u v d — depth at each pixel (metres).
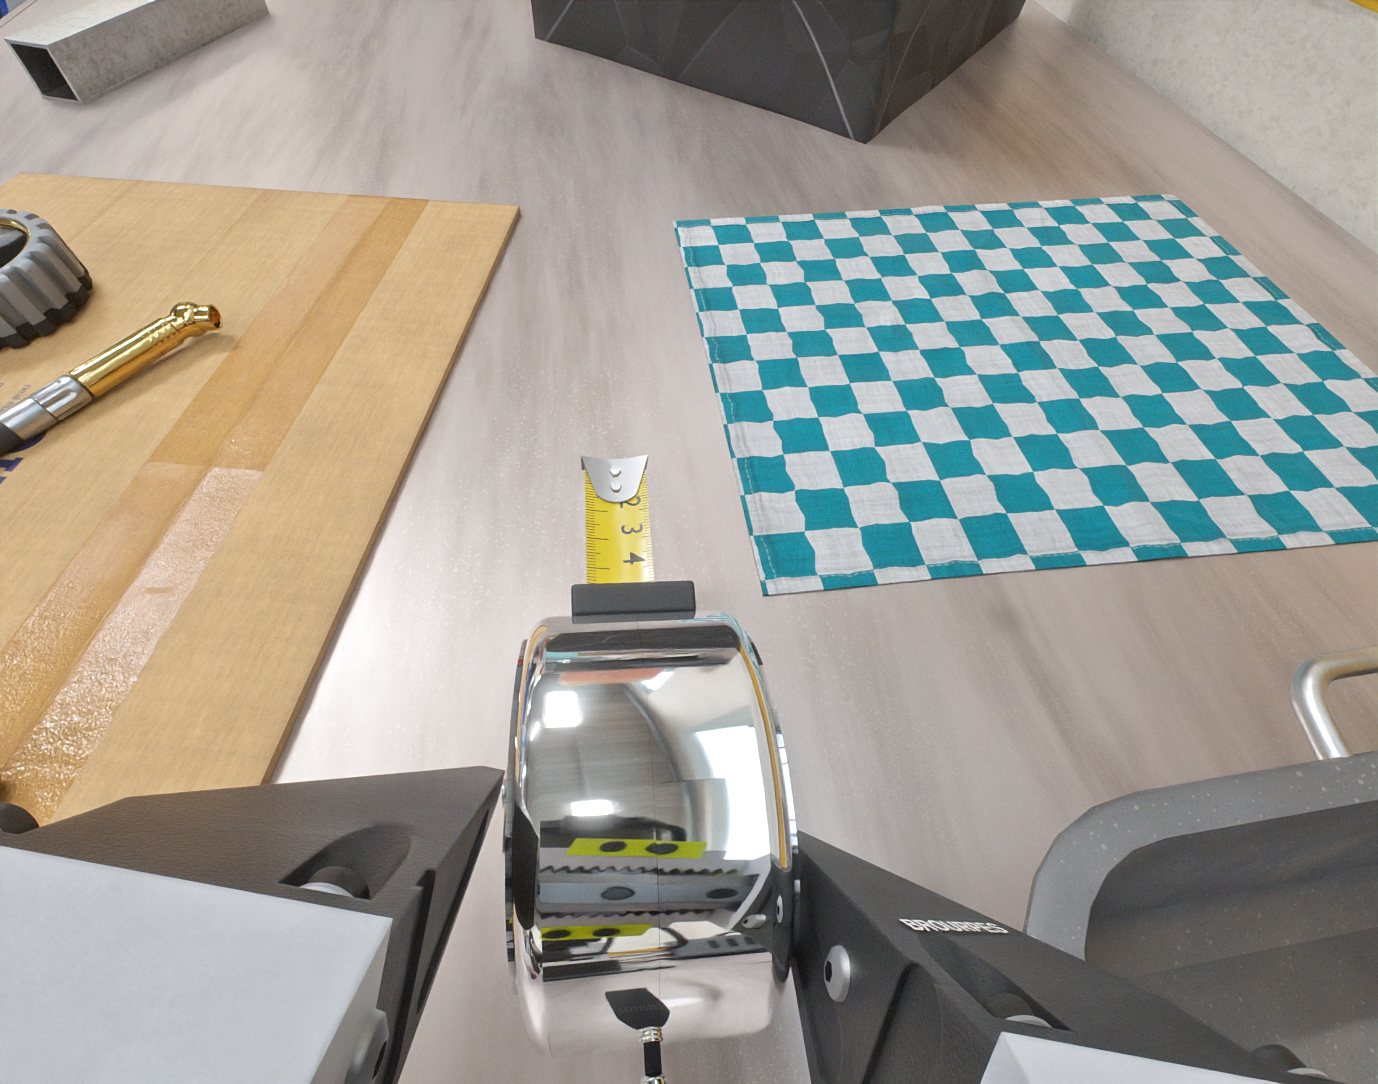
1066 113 0.479
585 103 0.473
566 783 0.089
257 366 0.294
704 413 0.287
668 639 0.108
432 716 0.205
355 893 0.057
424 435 0.276
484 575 0.236
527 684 0.099
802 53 0.440
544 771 0.090
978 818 0.190
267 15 0.567
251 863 0.057
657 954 0.086
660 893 0.086
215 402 0.280
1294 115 0.422
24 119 0.442
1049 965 0.076
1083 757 0.201
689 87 0.493
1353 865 0.172
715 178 0.412
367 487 0.254
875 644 0.223
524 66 0.511
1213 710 0.211
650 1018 0.091
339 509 0.247
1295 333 0.327
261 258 0.343
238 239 0.353
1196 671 0.219
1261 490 0.266
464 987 0.164
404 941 0.057
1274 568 0.244
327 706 0.206
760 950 0.088
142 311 0.315
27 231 0.299
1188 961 0.169
